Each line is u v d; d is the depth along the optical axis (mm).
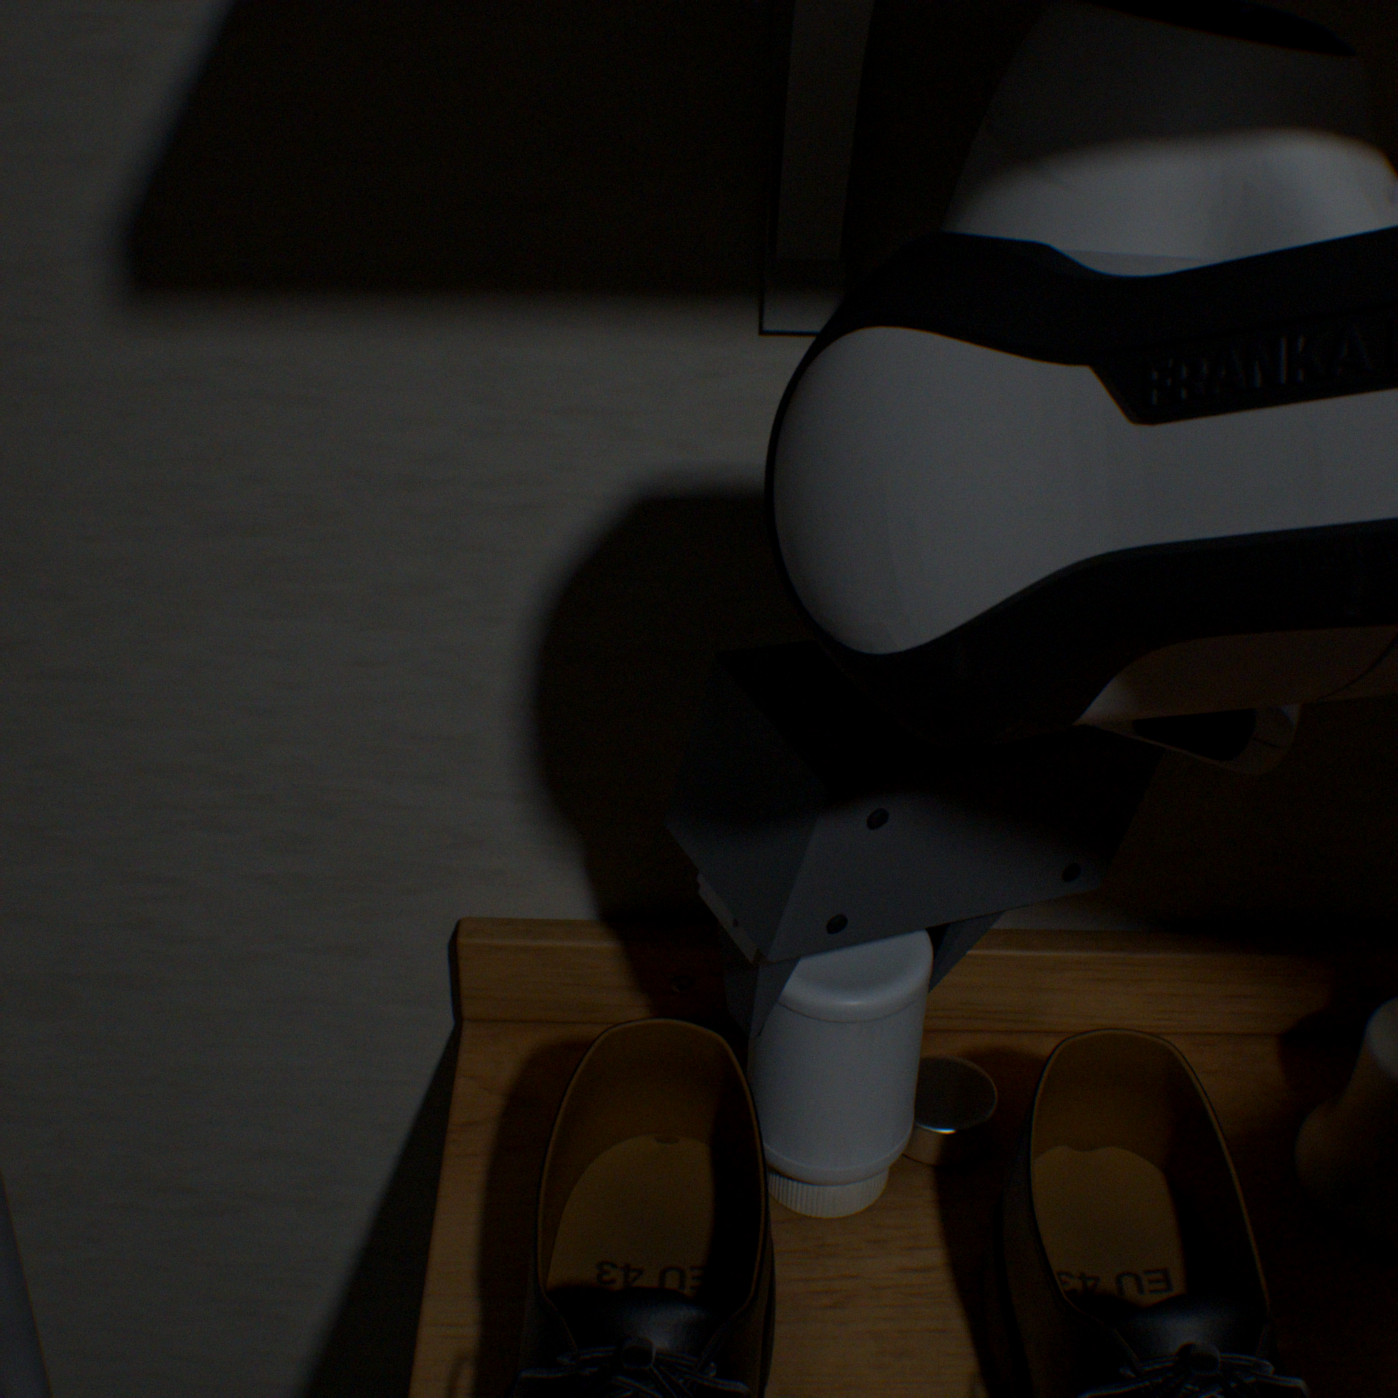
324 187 581
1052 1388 556
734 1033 744
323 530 647
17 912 745
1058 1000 735
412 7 550
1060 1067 623
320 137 572
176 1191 832
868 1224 671
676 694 682
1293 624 323
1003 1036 744
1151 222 449
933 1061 706
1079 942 727
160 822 718
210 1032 778
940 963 646
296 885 734
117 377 617
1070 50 449
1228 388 317
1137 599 339
